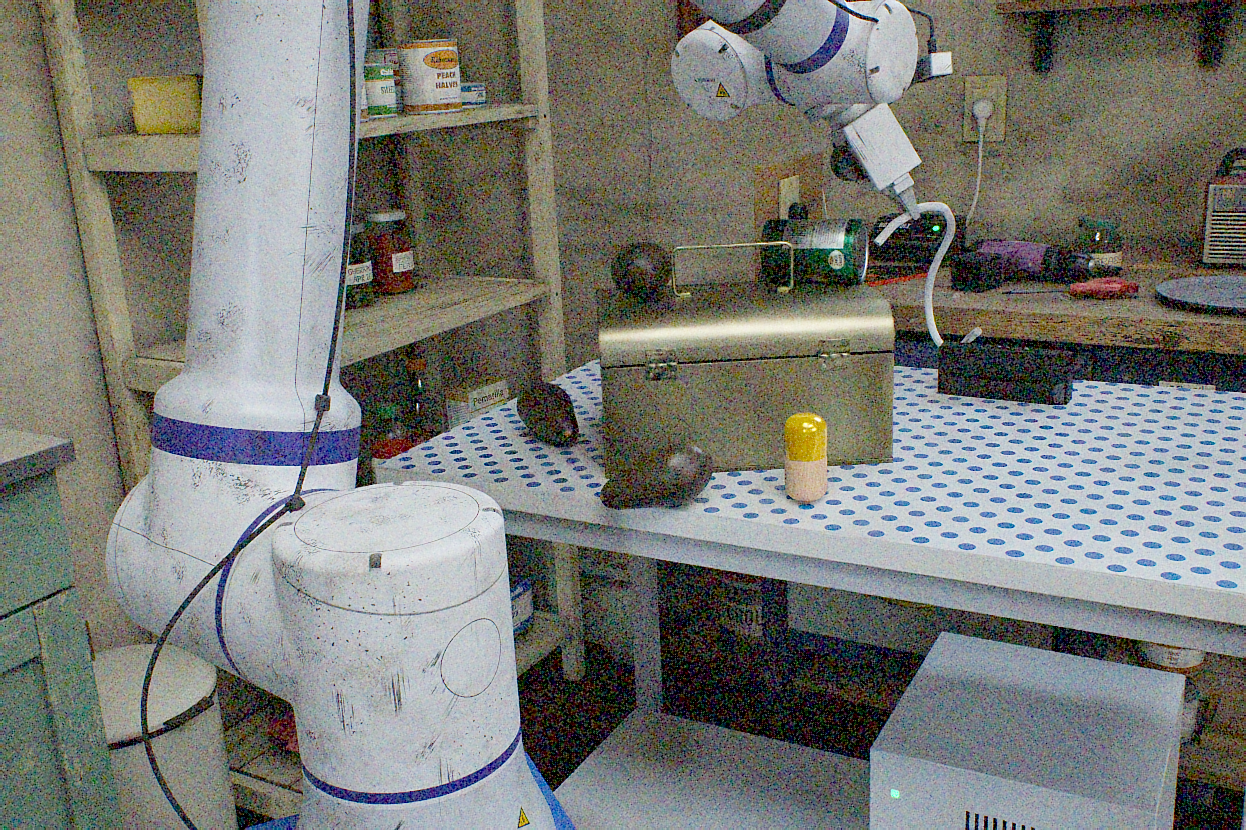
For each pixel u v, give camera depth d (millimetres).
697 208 2628
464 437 1486
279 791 2024
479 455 1417
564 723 2430
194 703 1752
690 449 1207
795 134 2475
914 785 1409
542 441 1456
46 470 1346
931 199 2375
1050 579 1063
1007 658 1610
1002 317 1767
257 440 913
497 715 857
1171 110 2130
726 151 2559
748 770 1842
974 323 1790
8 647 1350
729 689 2525
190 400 917
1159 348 1675
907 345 1868
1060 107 2216
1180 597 1015
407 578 787
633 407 1300
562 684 2578
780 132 2490
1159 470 1266
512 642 880
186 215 2036
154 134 1853
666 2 2535
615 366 1288
